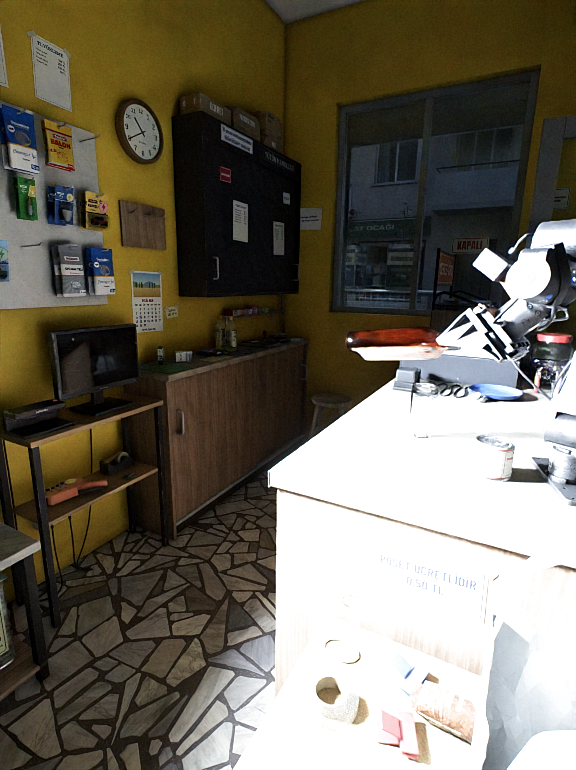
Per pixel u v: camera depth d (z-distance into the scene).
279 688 1.002
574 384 0.784
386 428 1.131
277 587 0.943
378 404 1.351
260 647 1.526
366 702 0.686
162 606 1.710
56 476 1.833
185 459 2.139
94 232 1.835
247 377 2.551
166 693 1.352
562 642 0.470
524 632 0.489
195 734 1.231
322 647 0.787
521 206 2.555
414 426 1.150
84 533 1.997
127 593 1.776
